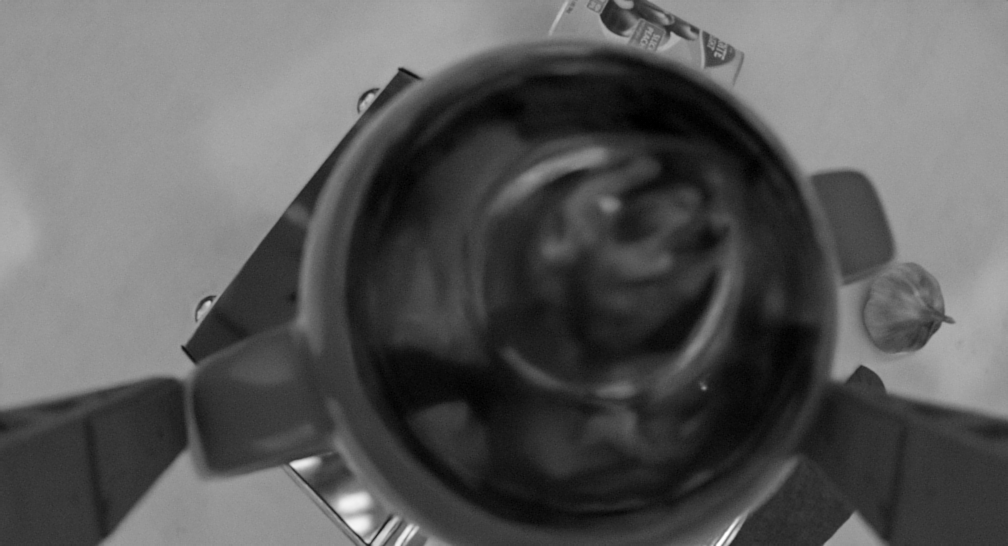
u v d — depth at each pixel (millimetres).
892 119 499
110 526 81
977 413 79
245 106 482
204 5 485
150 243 475
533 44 93
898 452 79
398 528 279
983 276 495
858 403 92
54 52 479
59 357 468
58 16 481
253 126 482
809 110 496
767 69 497
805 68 498
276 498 469
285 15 487
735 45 497
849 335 489
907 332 454
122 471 85
